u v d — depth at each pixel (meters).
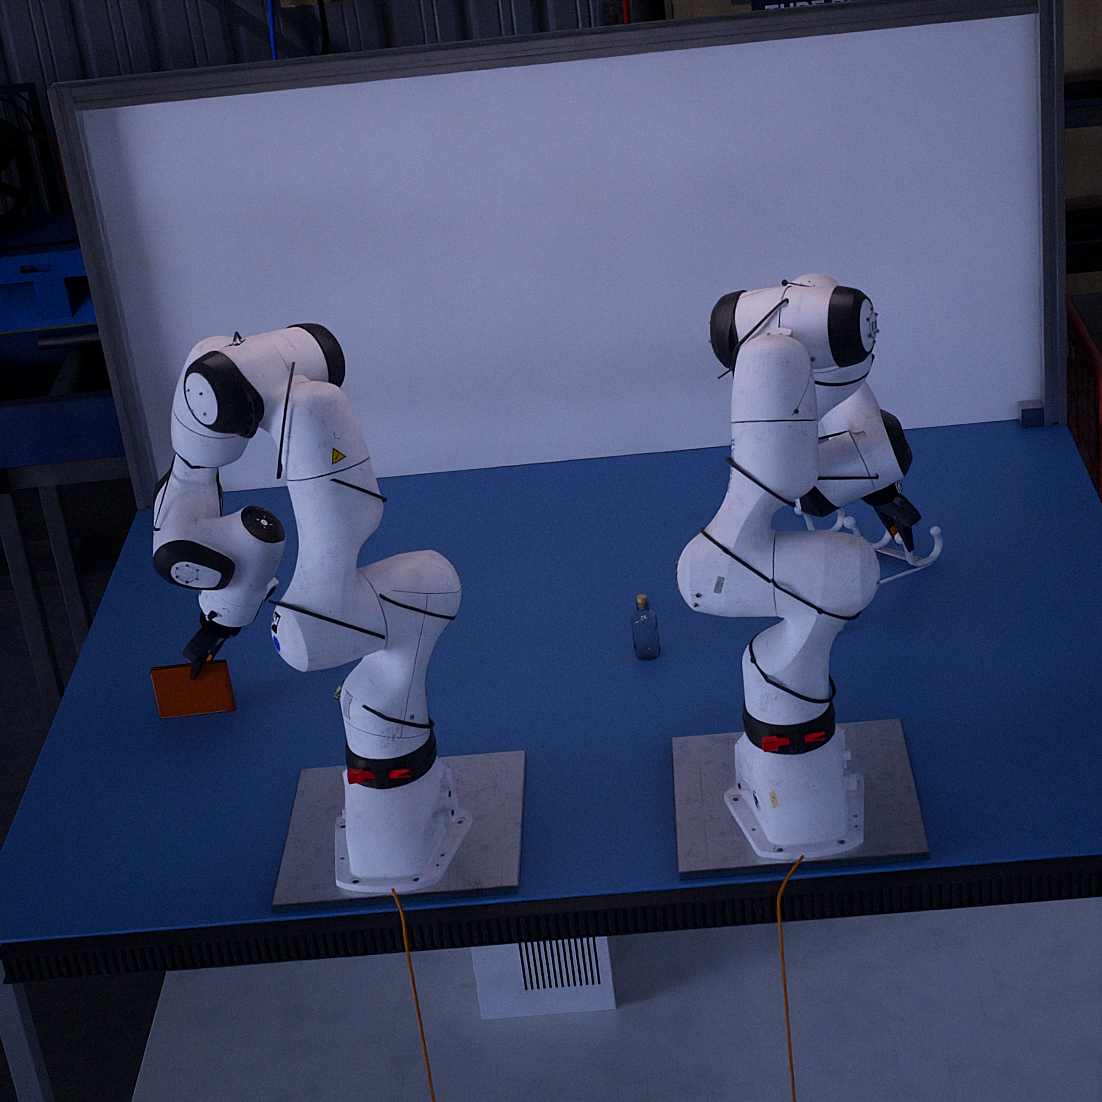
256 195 3.878
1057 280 3.892
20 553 4.428
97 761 3.357
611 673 3.424
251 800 3.220
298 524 2.901
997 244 3.905
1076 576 3.534
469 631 3.584
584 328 3.983
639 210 3.883
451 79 3.783
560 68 3.773
